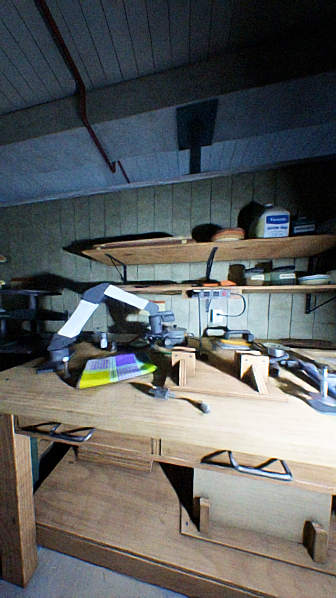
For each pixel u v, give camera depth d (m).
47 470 0.693
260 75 0.736
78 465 0.586
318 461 0.208
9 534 0.399
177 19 0.668
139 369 0.435
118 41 0.725
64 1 0.629
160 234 0.945
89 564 0.443
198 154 0.887
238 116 0.859
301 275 0.826
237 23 0.677
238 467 0.244
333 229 0.606
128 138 0.975
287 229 0.626
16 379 0.388
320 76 0.707
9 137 1.006
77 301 1.084
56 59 0.779
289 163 0.786
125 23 0.678
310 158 0.769
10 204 1.113
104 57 0.771
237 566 0.361
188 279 0.934
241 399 0.310
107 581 0.416
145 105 0.840
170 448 0.300
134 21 0.673
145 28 0.690
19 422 0.365
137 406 0.288
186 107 0.813
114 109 0.871
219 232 0.656
